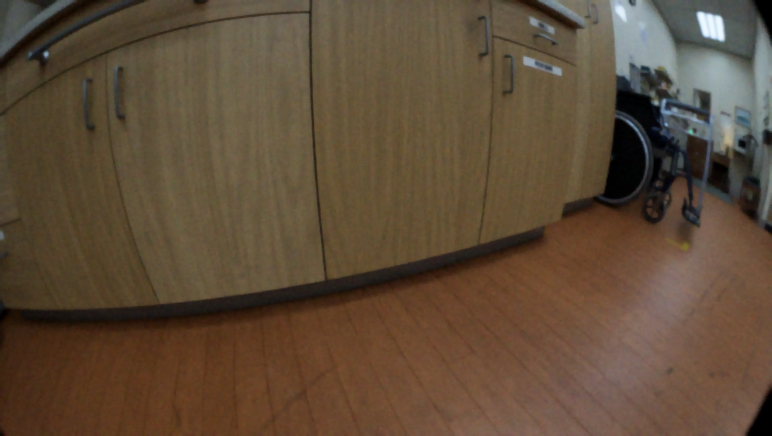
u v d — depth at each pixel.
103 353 0.438
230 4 0.392
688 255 0.757
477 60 0.613
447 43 0.573
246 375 0.506
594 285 0.732
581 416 0.347
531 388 0.451
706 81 2.028
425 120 0.626
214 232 0.546
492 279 0.831
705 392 0.192
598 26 0.873
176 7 0.348
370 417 0.434
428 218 0.727
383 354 0.587
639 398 0.317
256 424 0.396
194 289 0.569
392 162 0.636
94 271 0.445
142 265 0.500
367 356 0.582
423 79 0.588
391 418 0.431
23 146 0.252
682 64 2.497
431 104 0.617
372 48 0.526
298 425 0.409
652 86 2.079
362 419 0.430
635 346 0.457
